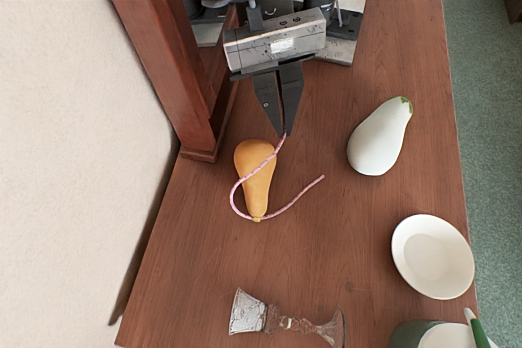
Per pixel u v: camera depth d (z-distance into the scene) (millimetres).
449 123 479
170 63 282
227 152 473
